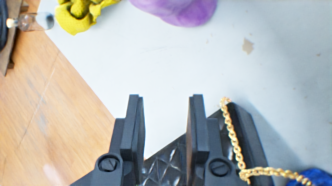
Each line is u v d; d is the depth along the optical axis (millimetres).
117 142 126
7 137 3078
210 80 349
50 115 2259
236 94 328
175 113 410
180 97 393
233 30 301
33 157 2745
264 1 263
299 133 283
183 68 373
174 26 358
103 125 1823
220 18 308
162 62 395
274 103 295
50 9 538
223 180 95
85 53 509
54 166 2488
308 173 275
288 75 273
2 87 2768
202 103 120
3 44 2215
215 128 119
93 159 2027
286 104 285
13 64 2417
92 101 1823
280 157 309
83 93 1863
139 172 127
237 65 314
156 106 432
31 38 2098
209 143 114
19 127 2762
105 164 113
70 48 535
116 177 107
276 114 297
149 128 458
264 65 289
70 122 2085
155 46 394
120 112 496
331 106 249
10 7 2001
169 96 407
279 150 308
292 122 286
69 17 431
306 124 274
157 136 451
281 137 301
